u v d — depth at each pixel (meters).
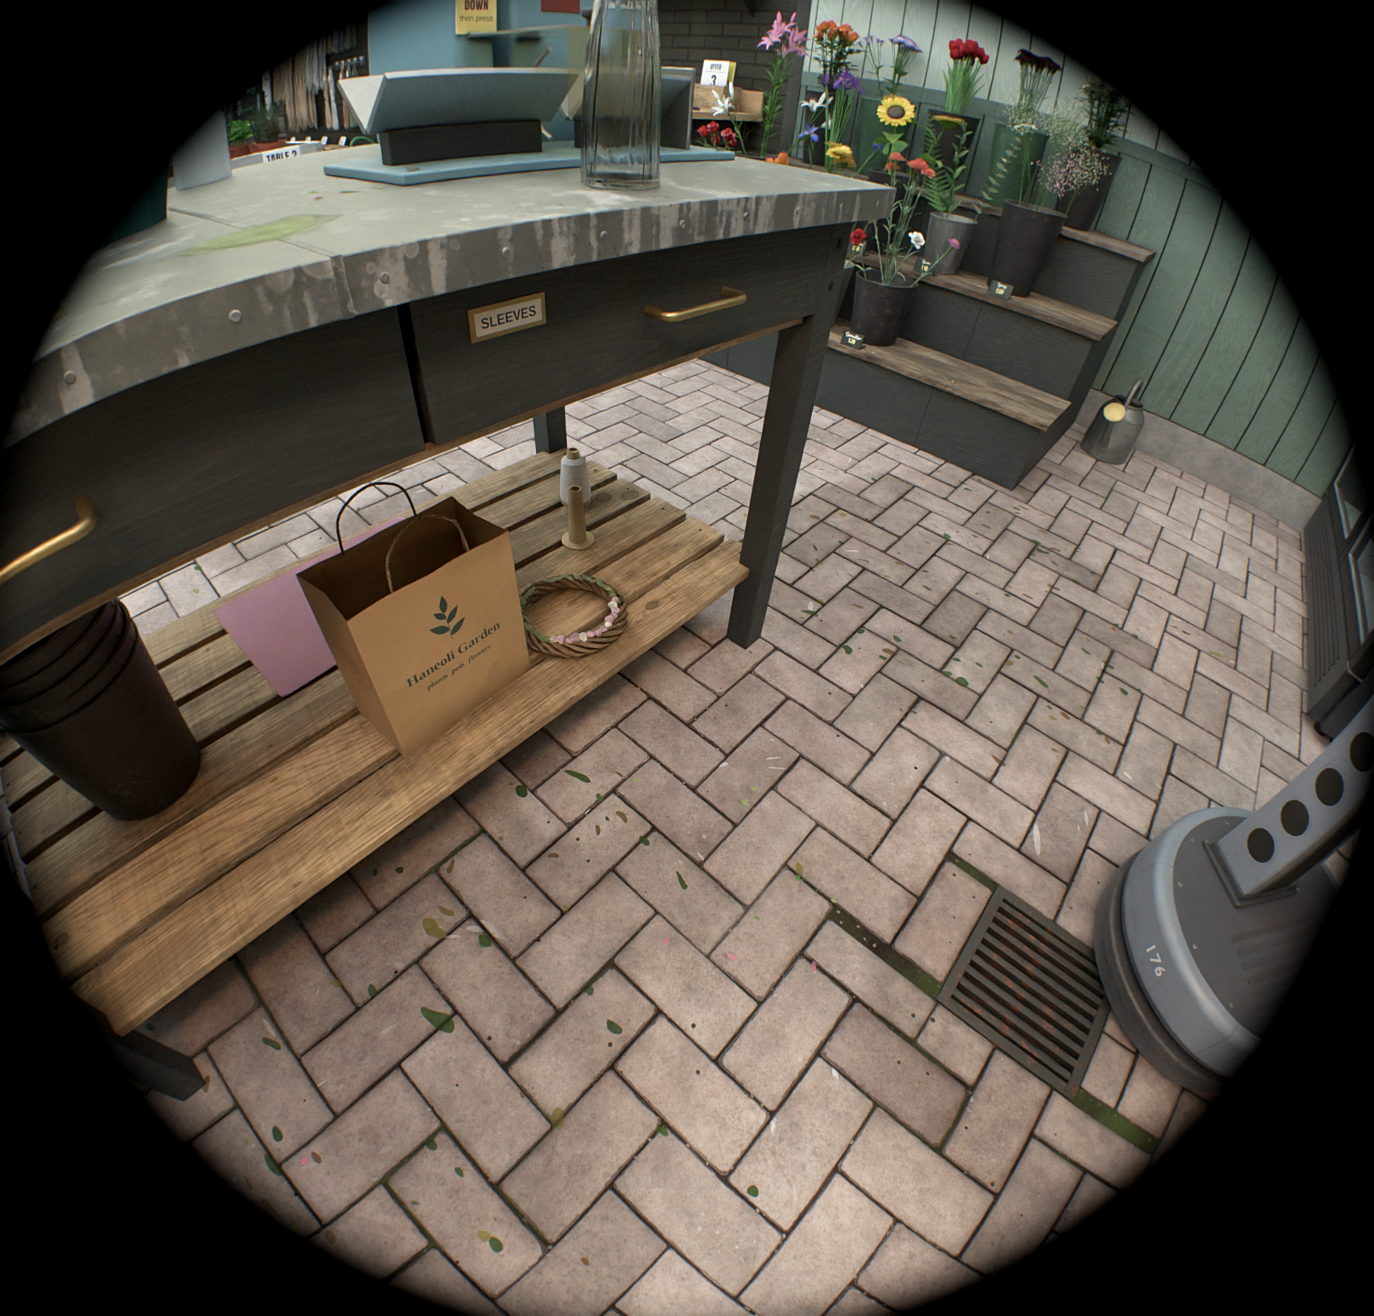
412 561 0.867
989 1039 0.851
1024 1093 0.796
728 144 2.147
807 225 0.684
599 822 1.071
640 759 1.167
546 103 0.659
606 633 1.045
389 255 0.374
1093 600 1.620
